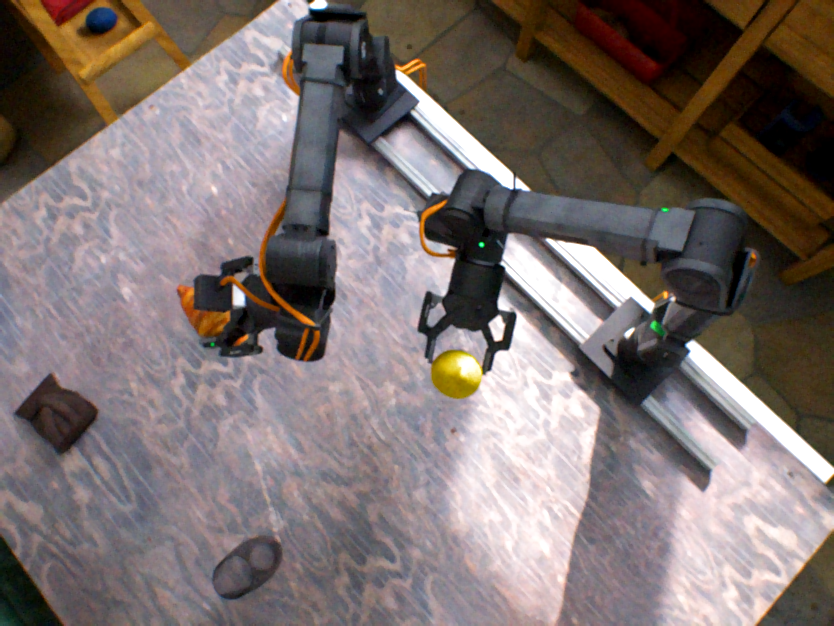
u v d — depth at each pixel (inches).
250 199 40.51
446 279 38.86
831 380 66.85
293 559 34.18
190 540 34.48
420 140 41.72
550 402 36.61
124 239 39.73
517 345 37.62
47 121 76.51
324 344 25.74
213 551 34.31
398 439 36.03
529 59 78.86
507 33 80.09
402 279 38.87
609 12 69.73
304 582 33.84
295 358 26.19
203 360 37.43
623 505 34.93
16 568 38.27
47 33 56.86
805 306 69.25
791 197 63.94
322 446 35.93
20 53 76.17
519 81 77.96
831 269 70.49
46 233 39.87
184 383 37.03
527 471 35.48
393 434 36.11
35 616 36.48
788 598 60.67
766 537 34.41
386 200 40.45
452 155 41.03
